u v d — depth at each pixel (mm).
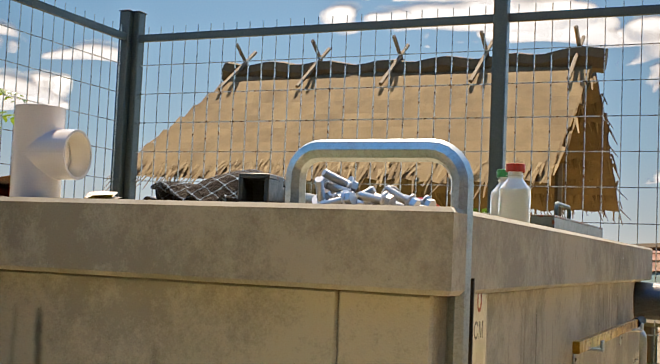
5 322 1383
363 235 1143
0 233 1361
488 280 1244
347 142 1220
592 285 2205
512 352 1500
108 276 1321
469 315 1150
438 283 1102
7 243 1354
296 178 1243
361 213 1146
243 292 1234
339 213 1157
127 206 1279
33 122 1496
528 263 1457
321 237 1164
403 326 1146
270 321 1216
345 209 1154
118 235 1281
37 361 1355
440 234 1105
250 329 1226
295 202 1241
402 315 1147
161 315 1280
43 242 1329
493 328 1391
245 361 1225
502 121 3412
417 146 1180
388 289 1127
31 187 1490
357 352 1166
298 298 1203
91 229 1299
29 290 1370
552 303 1784
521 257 1414
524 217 1904
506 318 1462
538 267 1523
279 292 1214
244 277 1201
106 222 1290
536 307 1657
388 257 1128
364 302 1167
